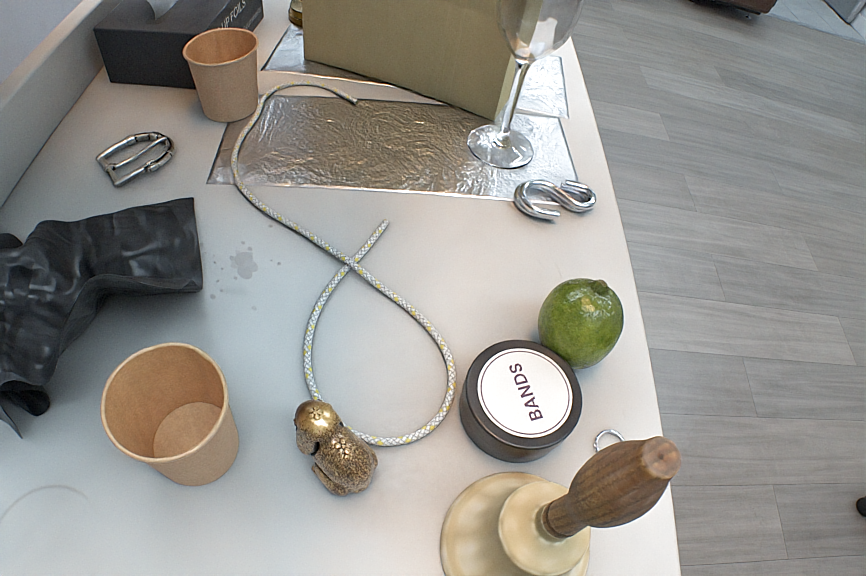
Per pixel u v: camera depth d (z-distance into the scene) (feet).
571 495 0.578
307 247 1.217
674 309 4.625
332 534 0.876
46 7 2.763
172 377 0.887
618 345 1.163
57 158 1.300
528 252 1.285
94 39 1.463
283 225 1.246
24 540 0.784
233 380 1.014
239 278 1.149
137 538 0.822
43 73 1.256
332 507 0.903
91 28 1.434
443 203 1.344
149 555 0.810
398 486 0.938
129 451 0.714
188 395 0.944
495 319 1.165
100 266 1.081
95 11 1.434
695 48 7.808
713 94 6.996
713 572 3.328
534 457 0.968
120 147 1.320
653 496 0.480
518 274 1.243
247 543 0.848
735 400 4.154
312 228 1.251
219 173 1.321
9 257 0.951
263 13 1.781
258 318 1.098
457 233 1.293
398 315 1.143
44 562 0.771
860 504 3.635
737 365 4.359
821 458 3.914
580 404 0.970
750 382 4.273
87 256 1.109
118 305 1.073
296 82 1.554
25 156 1.245
